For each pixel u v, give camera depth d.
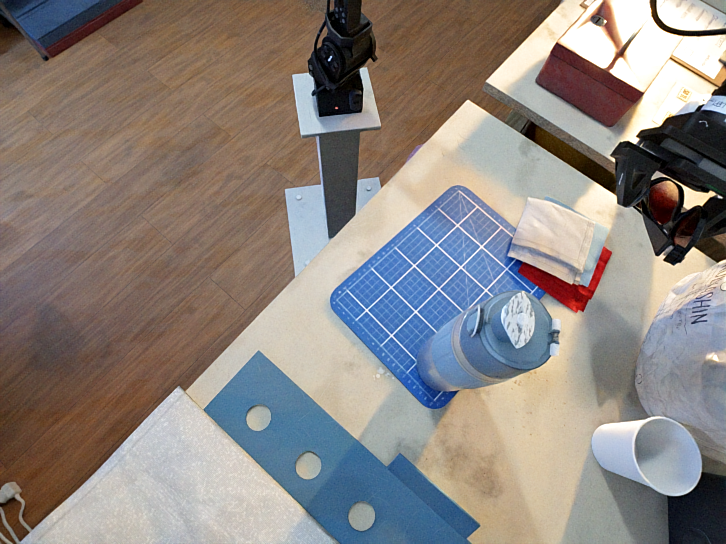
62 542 0.407
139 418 1.164
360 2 0.606
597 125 0.680
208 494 0.443
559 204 0.605
